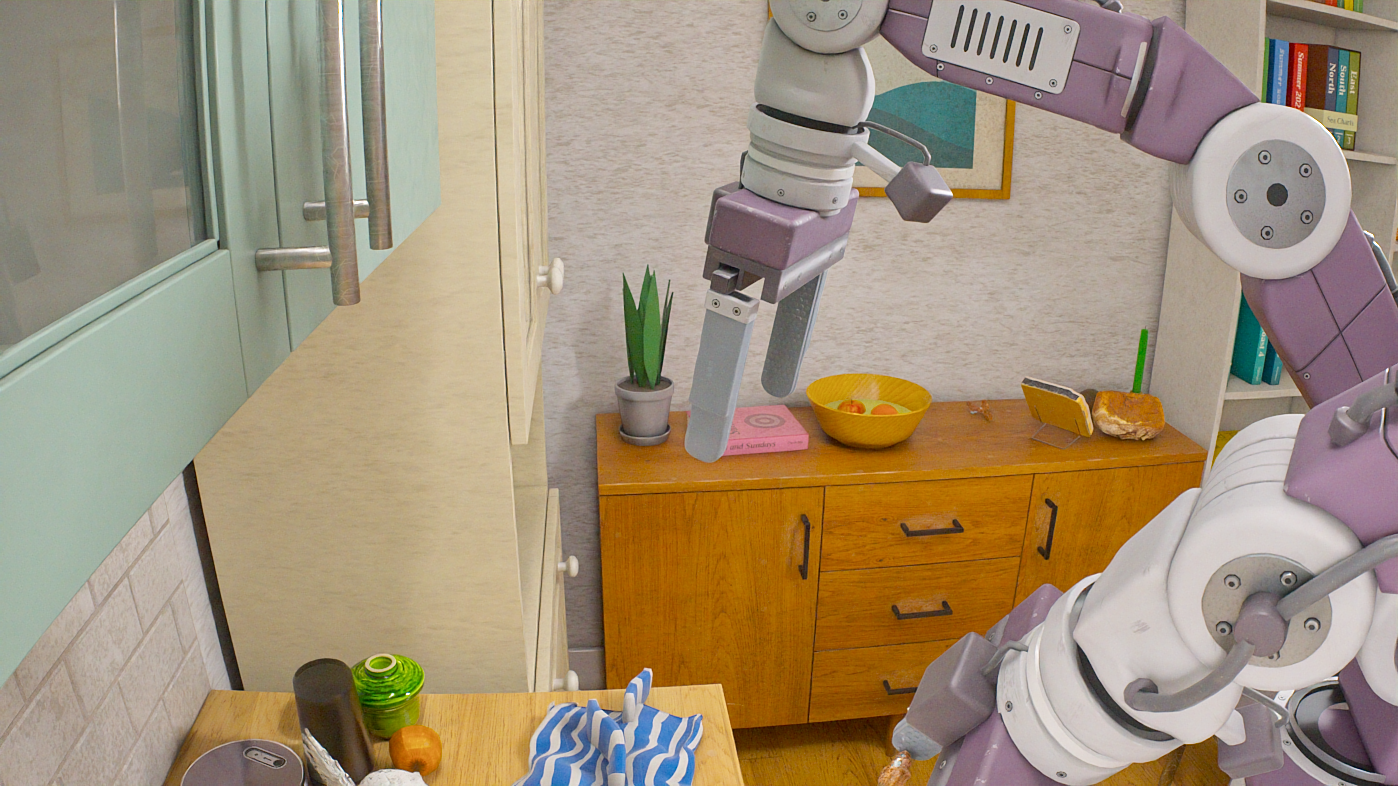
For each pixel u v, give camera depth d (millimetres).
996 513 1993
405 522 1038
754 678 2059
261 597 1050
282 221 409
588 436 2284
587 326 2200
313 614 1063
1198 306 2144
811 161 510
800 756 2247
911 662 2093
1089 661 293
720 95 2067
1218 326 2064
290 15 408
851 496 1941
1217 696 261
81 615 734
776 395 661
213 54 321
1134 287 2312
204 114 323
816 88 498
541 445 1743
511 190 941
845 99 495
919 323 2281
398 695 934
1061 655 297
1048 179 2201
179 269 304
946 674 349
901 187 491
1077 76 450
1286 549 223
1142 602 268
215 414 327
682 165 2108
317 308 466
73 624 718
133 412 260
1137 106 443
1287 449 248
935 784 342
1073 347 2345
